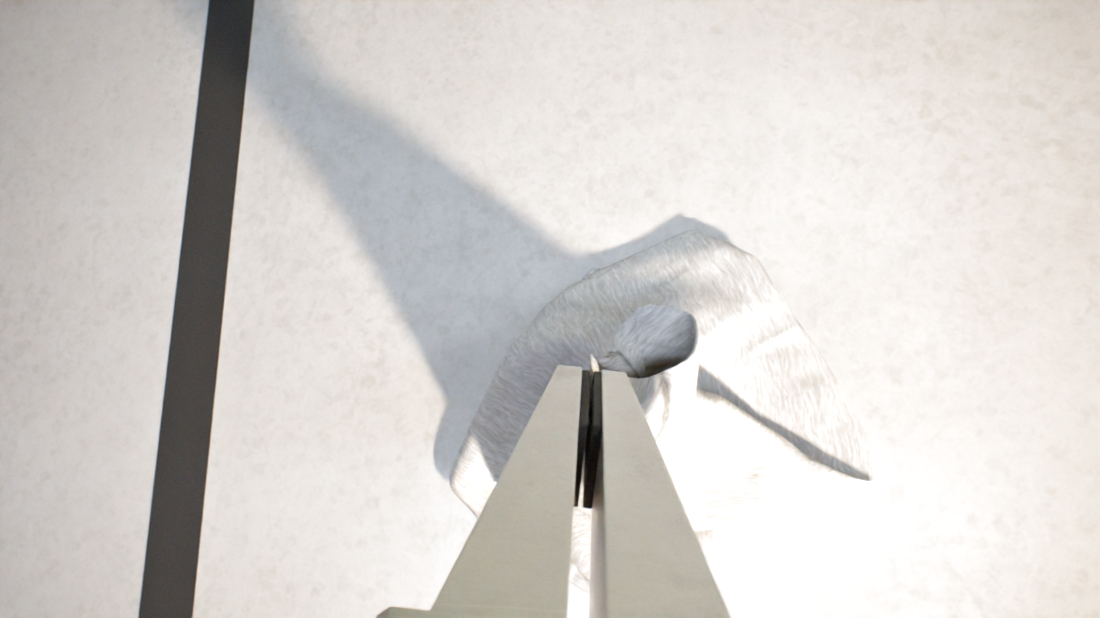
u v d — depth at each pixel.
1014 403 0.321
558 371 0.170
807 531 0.328
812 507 0.302
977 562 0.312
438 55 0.417
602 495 0.120
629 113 0.386
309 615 0.367
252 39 0.447
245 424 0.395
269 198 0.421
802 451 0.321
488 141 0.400
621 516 0.110
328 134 0.422
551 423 0.141
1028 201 0.337
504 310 0.378
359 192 0.410
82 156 0.455
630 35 0.395
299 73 0.434
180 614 0.380
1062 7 0.352
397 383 0.382
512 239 0.385
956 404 0.326
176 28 0.460
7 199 0.460
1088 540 0.305
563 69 0.399
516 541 0.101
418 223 0.398
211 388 0.403
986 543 0.313
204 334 0.411
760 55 0.378
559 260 0.378
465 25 0.418
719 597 0.093
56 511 0.408
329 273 0.403
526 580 0.093
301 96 0.431
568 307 0.352
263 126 0.432
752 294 0.335
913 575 0.316
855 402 0.335
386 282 0.395
